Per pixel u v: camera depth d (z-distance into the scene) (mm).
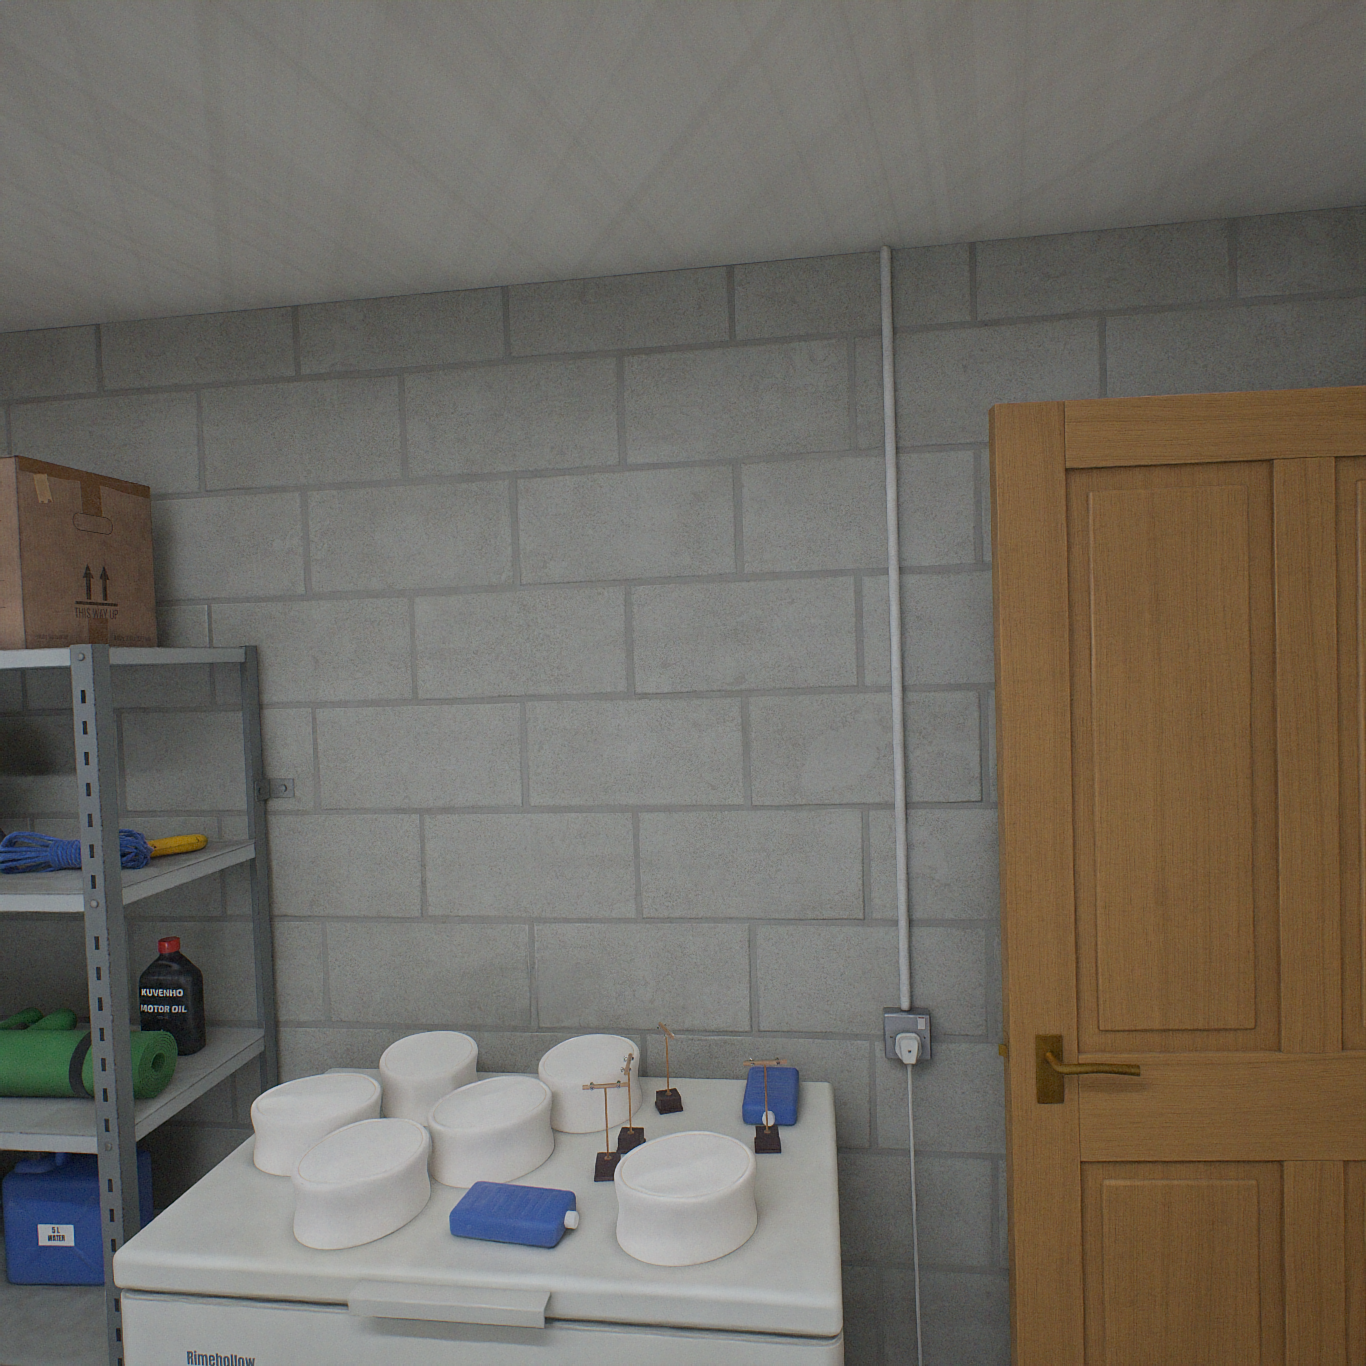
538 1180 1460
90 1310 1732
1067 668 1483
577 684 1903
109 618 1803
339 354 1948
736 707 1859
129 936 2067
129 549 1858
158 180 1444
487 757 1934
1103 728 1487
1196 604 1473
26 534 1625
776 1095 1639
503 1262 1264
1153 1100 1499
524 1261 1264
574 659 1902
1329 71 1269
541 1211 1317
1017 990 1504
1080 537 1486
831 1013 1854
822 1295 1180
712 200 1569
